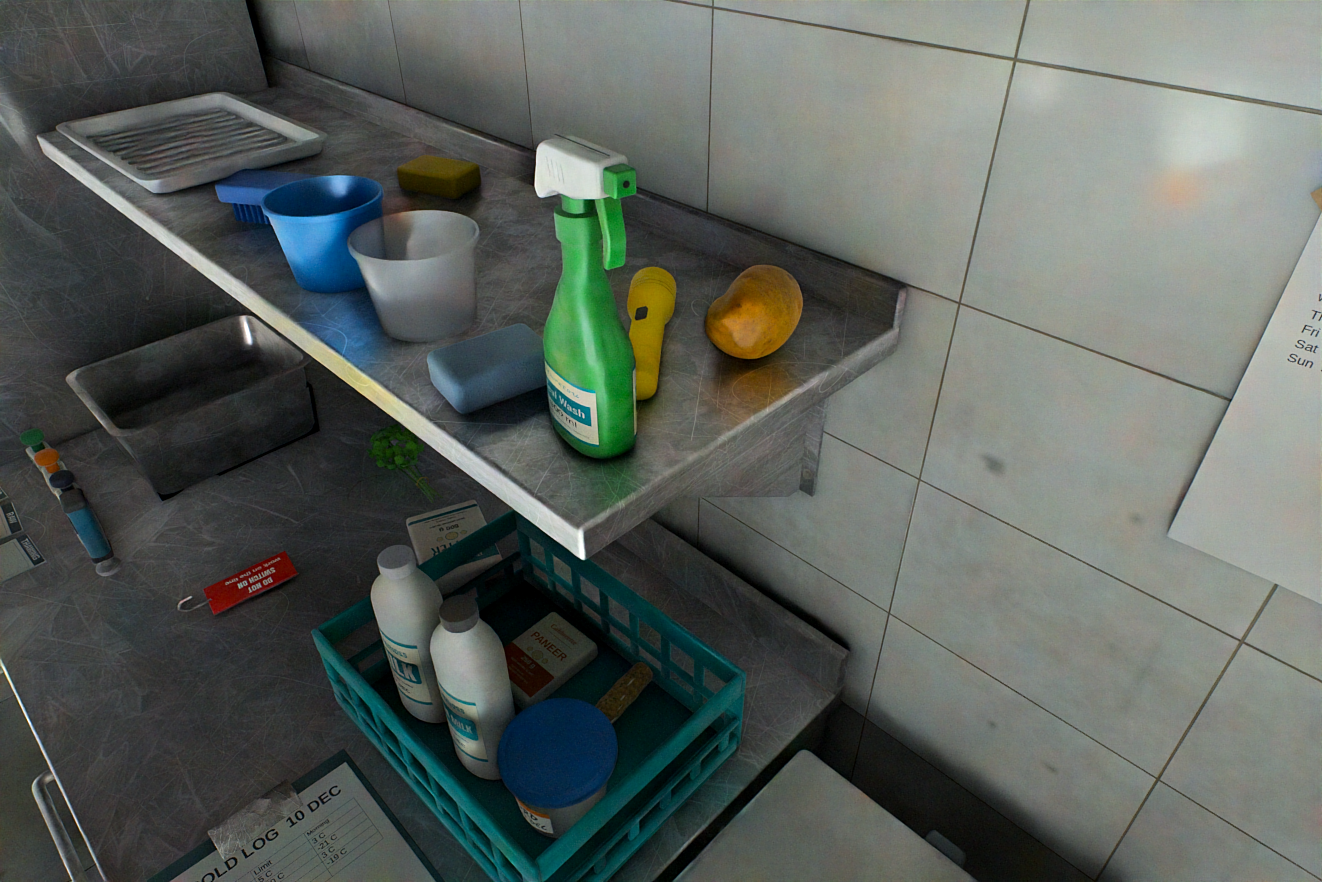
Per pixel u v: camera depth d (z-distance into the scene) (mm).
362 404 1612
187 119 1313
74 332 1471
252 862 906
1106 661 803
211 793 977
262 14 1466
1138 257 628
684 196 933
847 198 785
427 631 933
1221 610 700
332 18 1304
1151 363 654
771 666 1115
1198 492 665
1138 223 618
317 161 1183
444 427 673
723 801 964
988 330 741
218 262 921
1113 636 785
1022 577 830
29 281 1392
